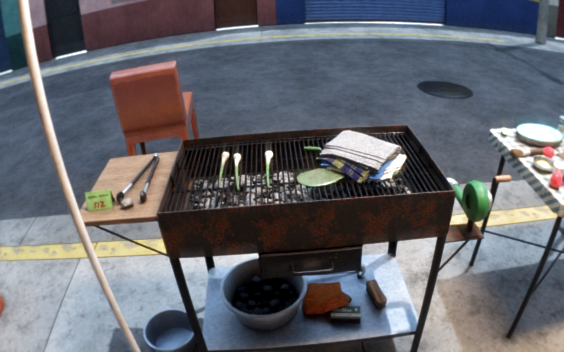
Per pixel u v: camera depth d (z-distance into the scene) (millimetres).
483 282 2027
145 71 2321
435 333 1781
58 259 2248
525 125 1702
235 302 1695
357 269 1297
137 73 2311
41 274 2130
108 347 1729
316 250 1250
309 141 1576
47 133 781
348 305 1671
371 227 1224
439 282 2052
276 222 1182
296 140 1555
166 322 1820
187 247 1203
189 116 2870
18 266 2180
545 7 7152
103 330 1813
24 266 2183
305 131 1551
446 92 4461
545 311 1812
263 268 1258
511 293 1943
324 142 1584
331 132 1563
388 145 1350
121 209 1201
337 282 1751
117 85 2319
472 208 1243
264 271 1265
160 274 2157
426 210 1209
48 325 1808
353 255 1262
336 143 1369
